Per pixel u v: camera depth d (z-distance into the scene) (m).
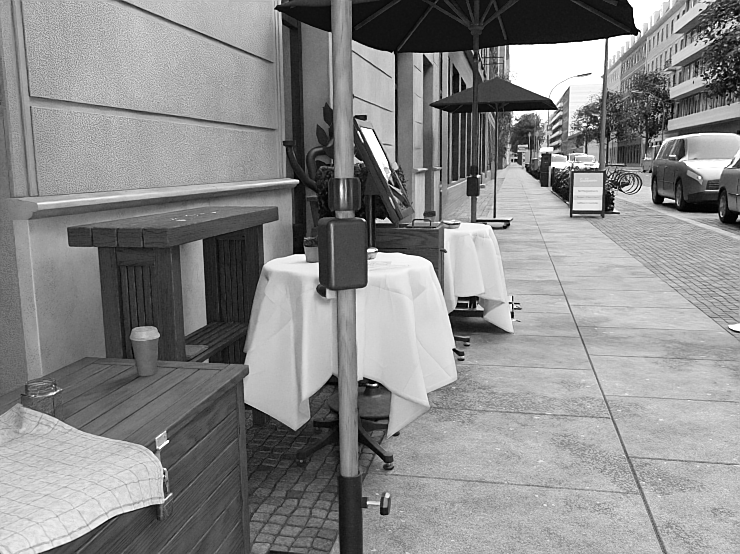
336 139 1.255
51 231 2.131
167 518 1.538
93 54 2.369
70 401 1.665
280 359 2.479
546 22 5.044
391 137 8.202
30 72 2.063
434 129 12.731
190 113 3.089
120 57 2.531
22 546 1.034
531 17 5.023
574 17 4.949
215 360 3.019
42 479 1.242
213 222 2.350
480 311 4.550
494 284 3.855
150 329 1.851
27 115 2.062
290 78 5.481
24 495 1.183
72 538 1.106
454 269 3.828
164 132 2.863
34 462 1.314
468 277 3.781
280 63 4.266
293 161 3.825
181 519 1.605
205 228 2.290
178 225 2.111
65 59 2.222
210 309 2.984
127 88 2.582
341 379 1.329
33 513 1.115
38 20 2.092
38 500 1.160
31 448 1.380
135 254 2.178
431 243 3.306
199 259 3.149
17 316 2.085
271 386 2.486
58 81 2.190
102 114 2.429
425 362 2.544
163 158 2.860
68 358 2.227
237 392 1.911
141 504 1.254
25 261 2.049
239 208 2.890
